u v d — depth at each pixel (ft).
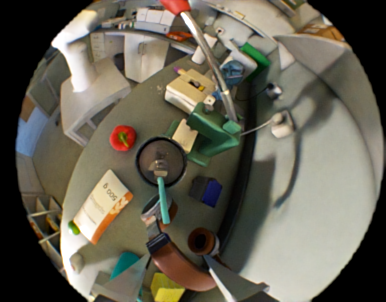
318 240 0.199
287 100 1.124
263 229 0.695
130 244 0.668
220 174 1.342
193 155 1.145
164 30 1.687
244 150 1.597
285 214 0.599
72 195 0.493
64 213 0.334
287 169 0.813
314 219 0.335
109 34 1.260
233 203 1.208
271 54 2.227
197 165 1.242
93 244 0.429
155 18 1.201
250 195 1.100
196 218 1.063
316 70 0.460
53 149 1.441
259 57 1.810
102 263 0.358
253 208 0.954
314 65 0.419
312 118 0.662
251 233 0.773
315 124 0.615
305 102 0.784
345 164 0.231
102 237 0.539
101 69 0.942
